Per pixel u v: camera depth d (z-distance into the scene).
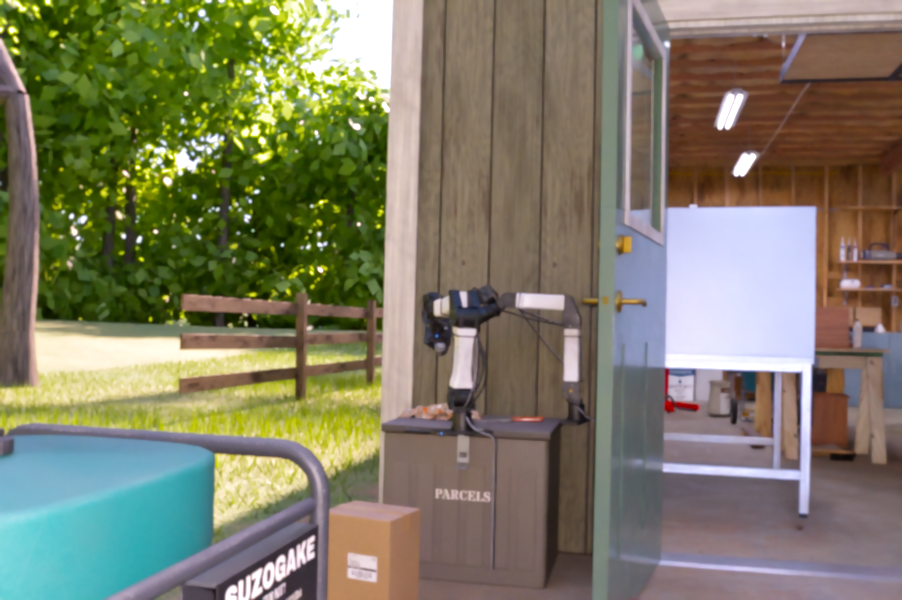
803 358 4.049
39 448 1.023
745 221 4.136
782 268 4.083
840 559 3.294
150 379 10.911
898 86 7.555
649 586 2.917
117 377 10.972
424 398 3.455
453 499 2.933
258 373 8.790
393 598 2.539
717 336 4.152
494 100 3.433
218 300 7.933
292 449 1.210
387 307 3.482
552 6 3.394
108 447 1.076
